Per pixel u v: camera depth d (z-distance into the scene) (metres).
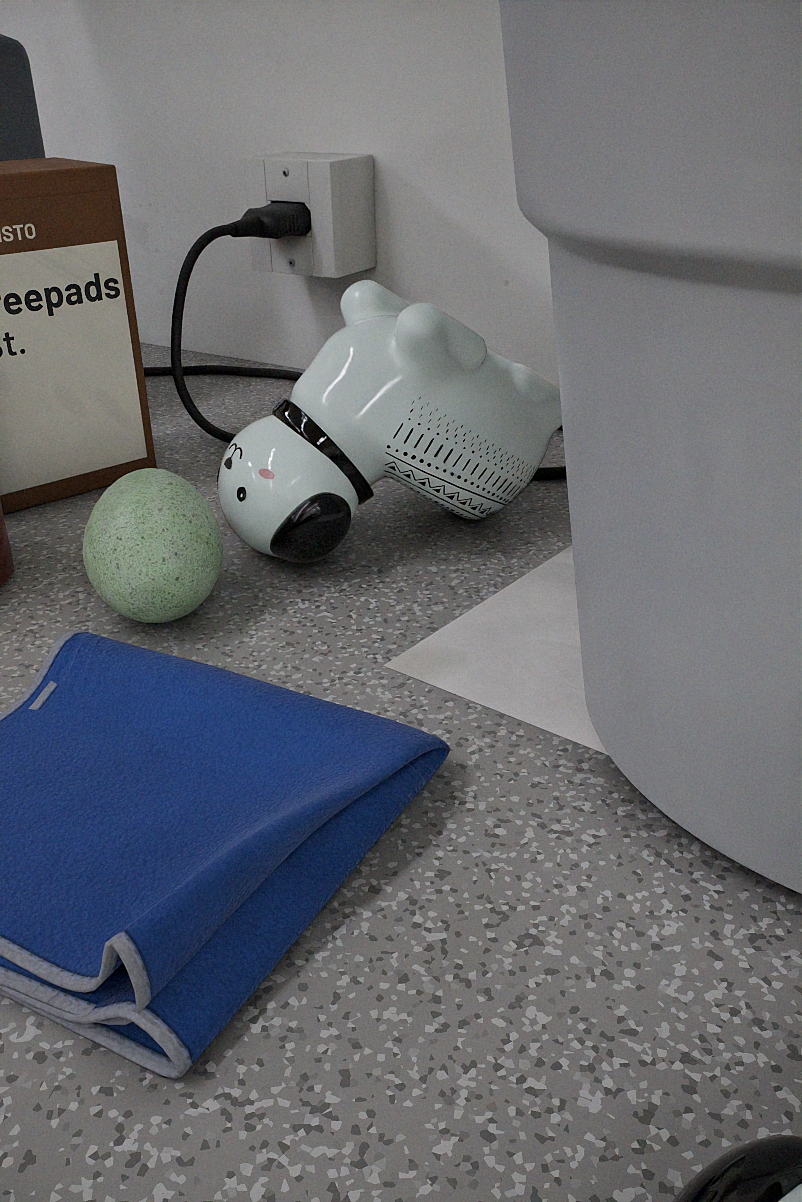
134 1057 0.267
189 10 0.780
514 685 0.420
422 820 0.348
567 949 0.297
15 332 0.560
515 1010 0.279
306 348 0.841
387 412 0.493
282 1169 0.242
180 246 0.872
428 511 0.581
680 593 0.291
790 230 0.220
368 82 0.724
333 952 0.298
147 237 0.888
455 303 0.751
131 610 0.449
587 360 0.293
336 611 0.479
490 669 0.431
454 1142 0.246
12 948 0.292
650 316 0.262
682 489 0.276
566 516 0.570
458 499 0.520
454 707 0.407
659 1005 0.280
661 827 0.342
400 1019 0.277
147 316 0.924
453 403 0.496
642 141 0.235
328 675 0.430
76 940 0.294
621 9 0.226
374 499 0.598
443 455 0.502
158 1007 0.264
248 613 0.480
